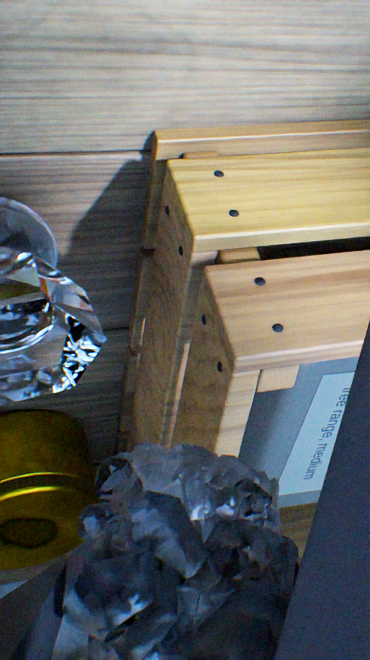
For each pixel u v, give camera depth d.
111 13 0.441
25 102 0.459
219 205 0.461
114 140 0.488
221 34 0.465
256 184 0.475
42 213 0.505
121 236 0.532
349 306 0.438
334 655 0.072
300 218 0.466
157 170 0.497
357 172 0.494
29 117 0.465
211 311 0.434
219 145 0.498
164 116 0.487
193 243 0.449
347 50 0.492
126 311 0.572
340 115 0.519
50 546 0.613
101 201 0.511
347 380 0.538
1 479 0.573
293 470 0.583
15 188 0.490
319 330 0.426
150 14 0.447
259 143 0.505
